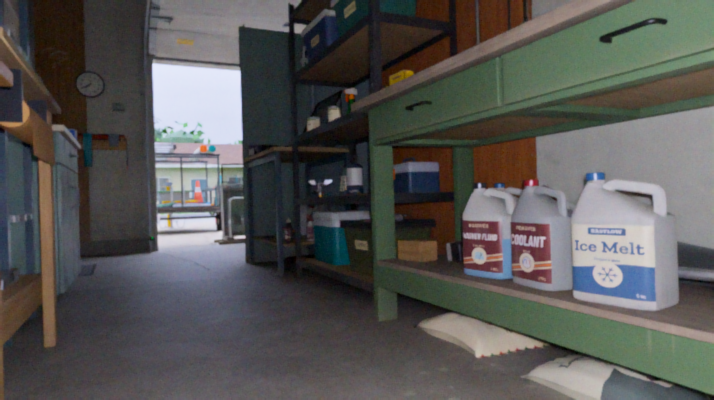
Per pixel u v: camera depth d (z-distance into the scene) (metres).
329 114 2.744
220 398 1.240
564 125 1.673
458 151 2.144
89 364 1.541
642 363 0.945
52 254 1.756
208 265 3.931
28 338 1.875
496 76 1.270
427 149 2.562
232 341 1.748
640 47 0.912
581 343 1.073
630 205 1.039
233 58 5.498
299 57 4.217
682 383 0.876
